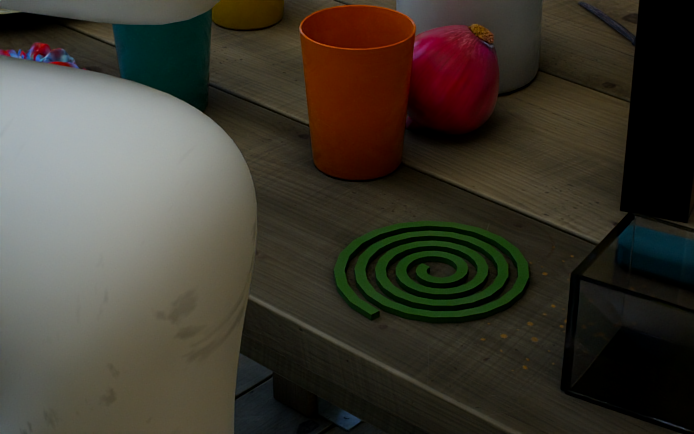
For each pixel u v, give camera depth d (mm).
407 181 1022
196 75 1084
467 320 875
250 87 1150
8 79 411
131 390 399
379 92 985
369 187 1014
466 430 811
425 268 918
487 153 1058
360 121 994
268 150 1060
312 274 920
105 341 386
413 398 831
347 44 1039
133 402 402
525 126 1095
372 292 895
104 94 405
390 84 986
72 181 384
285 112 1114
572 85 1156
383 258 928
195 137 404
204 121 415
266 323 897
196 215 394
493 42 1111
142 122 398
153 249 385
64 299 382
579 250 945
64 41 1228
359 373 855
